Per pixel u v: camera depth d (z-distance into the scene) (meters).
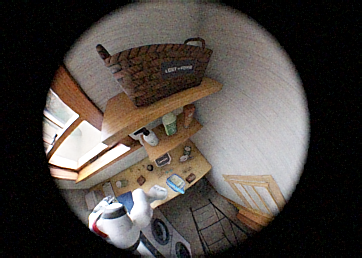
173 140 0.464
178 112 0.571
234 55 0.137
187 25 0.122
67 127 0.131
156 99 0.151
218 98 0.318
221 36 0.115
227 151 0.434
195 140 0.848
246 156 0.292
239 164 0.361
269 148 0.159
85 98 0.122
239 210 0.718
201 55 0.110
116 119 0.135
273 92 0.095
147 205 0.257
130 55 0.055
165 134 0.490
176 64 0.105
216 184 0.930
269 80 0.090
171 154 0.873
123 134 0.132
